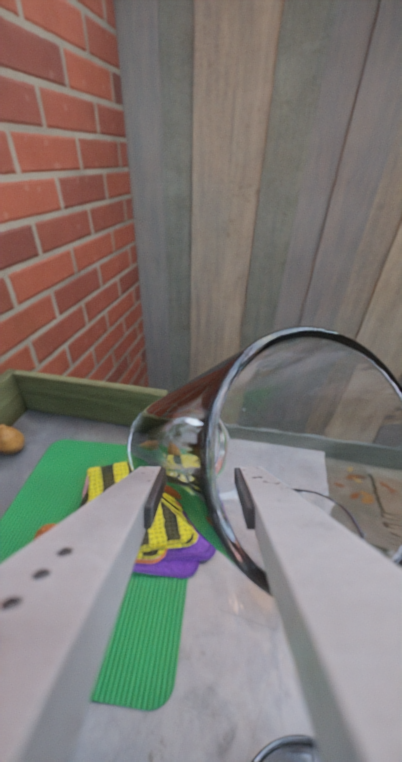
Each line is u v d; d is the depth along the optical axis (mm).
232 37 784
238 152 929
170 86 873
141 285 1245
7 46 510
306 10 732
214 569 398
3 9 494
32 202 615
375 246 997
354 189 914
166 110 906
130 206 1025
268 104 851
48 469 522
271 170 930
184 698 303
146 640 338
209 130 905
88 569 50
